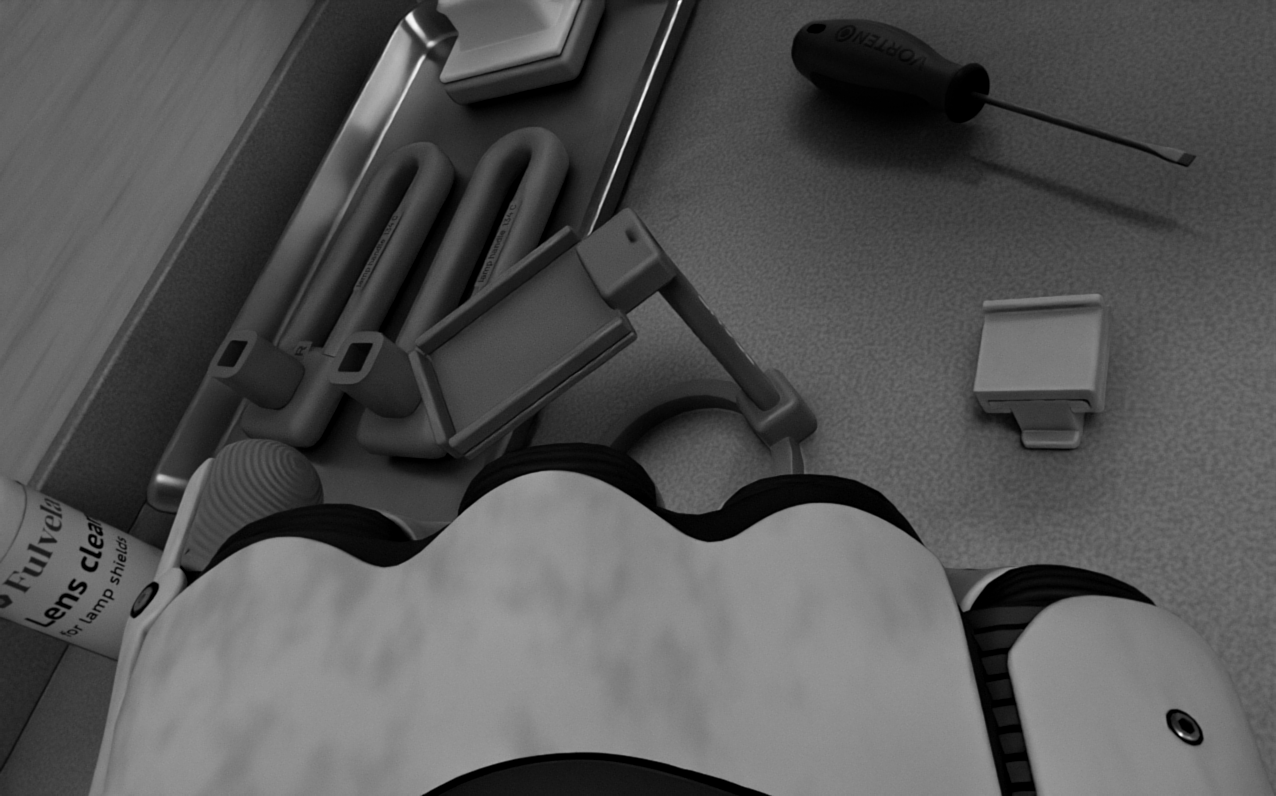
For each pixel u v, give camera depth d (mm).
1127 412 261
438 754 62
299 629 72
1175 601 234
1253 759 65
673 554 75
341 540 81
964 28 358
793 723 63
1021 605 71
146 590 112
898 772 60
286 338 433
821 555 73
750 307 341
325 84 524
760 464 307
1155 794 59
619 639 68
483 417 236
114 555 362
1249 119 286
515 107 469
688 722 63
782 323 331
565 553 73
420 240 442
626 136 391
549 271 259
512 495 79
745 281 348
